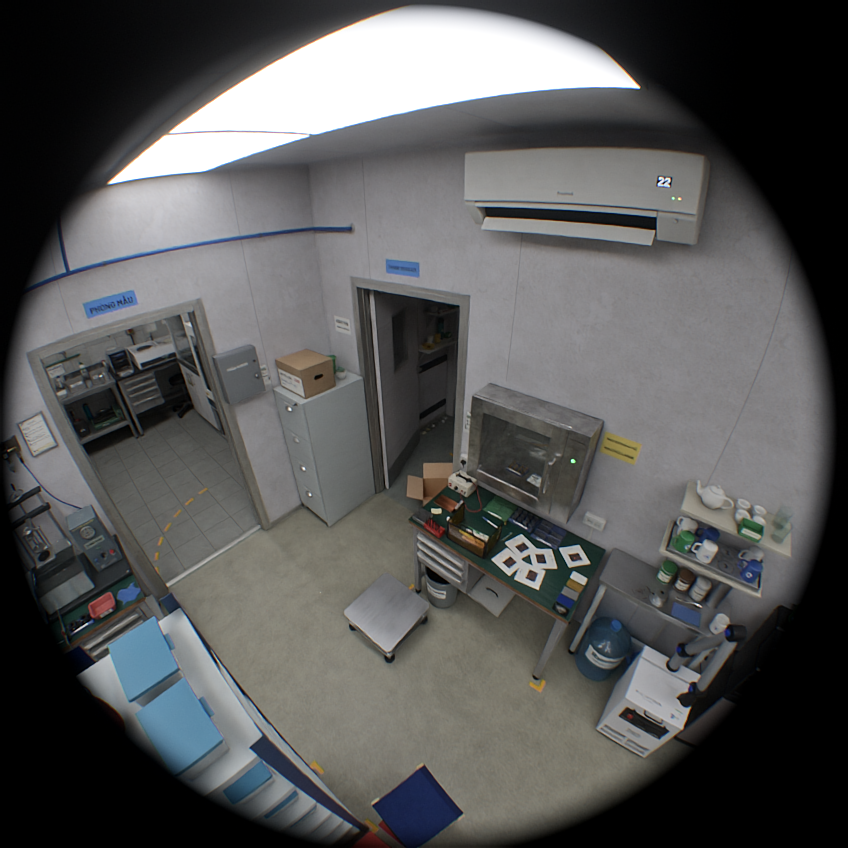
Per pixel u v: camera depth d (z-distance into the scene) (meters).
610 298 1.598
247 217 2.323
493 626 2.589
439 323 4.245
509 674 2.295
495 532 2.126
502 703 2.143
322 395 2.827
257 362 2.676
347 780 1.793
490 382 2.247
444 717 2.087
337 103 0.893
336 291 2.872
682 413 1.584
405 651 2.449
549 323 1.845
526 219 1.564
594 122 1.185
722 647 1.336
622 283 1.537
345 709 2.128
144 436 4.809
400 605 2.548
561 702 2.123
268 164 2.267
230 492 3.845
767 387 1.302
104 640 1.802
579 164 1.248
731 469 1.520
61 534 2.025
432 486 3.665
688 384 1.518
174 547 3.199
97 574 1.989
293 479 3.445
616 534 2.083
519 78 0.698
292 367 2.686
